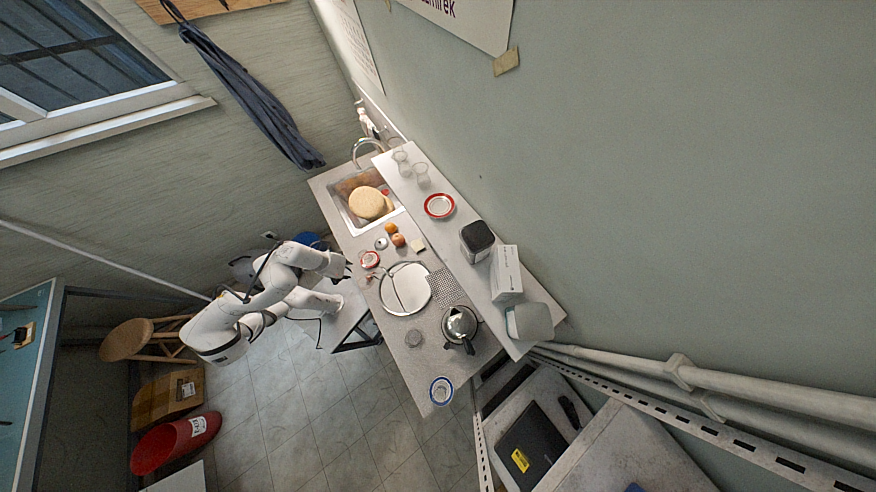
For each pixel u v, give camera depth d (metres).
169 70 0.922
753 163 0.146
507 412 0.751
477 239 0.476
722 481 0.369
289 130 1.178
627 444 0.388
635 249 0.260
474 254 0.482
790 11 0.108
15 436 0.796
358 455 1.402
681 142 0.171
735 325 0.213
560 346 0.608
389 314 0.966
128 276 1.385
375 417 1.495
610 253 0.297
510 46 0.250
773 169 0.140
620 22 0.162
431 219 0.635
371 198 1.238
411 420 1.489
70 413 1.226
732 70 0.132
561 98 0.233
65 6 1.370
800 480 0.200
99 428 1.281
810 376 0.185
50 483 1.069
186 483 1.103
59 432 1.165
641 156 0.200
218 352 0.529
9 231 0.961
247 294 0.519
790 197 0.141
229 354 0.563
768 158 0.139
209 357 0.524
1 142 0.820
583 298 0.418
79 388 1.300
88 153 0.929
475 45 0.290
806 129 0.123
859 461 0.161
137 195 1.121
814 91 0.115
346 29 0.721
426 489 1.331
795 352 0.184
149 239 1.300
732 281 0.194
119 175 1.031
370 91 0.931
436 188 0.691
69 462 1.142
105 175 1.004
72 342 1.332
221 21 0.878
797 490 0.256
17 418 0.821
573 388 0.835
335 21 0.790
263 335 1.735
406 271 1.059
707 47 0.135
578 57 0.198
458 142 0.497
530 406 0.741
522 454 0.683
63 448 1.149
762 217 0.156
